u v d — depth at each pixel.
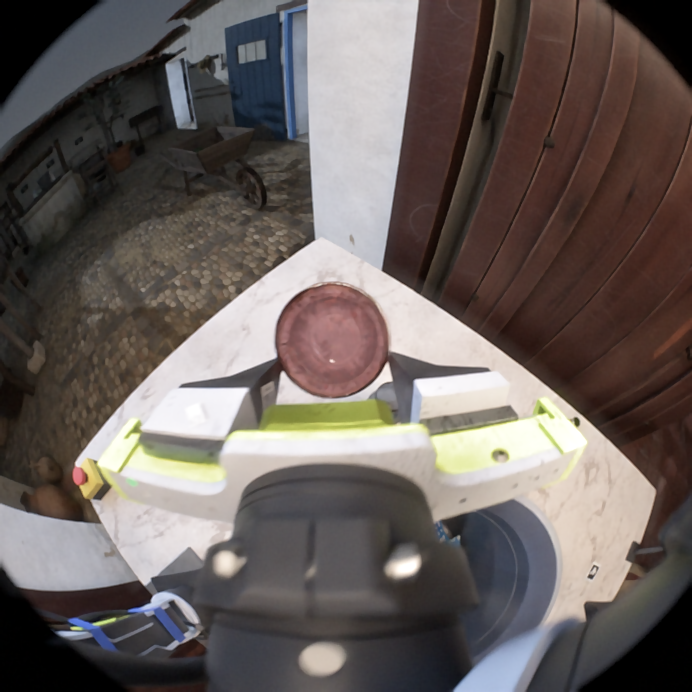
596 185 0.247
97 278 1.630
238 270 1.642
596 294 0.382
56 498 0.538
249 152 2.811
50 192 1.542
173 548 0.315
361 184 0.735
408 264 0.724
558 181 0.301
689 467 0.744
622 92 0.095
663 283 0.243
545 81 0.185
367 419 0.065
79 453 0.910
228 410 0.087
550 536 0.180
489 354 0.559
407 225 0.632
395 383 0.143
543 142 0.270
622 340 0.385
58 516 0.482
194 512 0.069
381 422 0.064
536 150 0.289
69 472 0.823
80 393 1.106
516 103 0.248
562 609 0.217
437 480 0.064
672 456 0.887
